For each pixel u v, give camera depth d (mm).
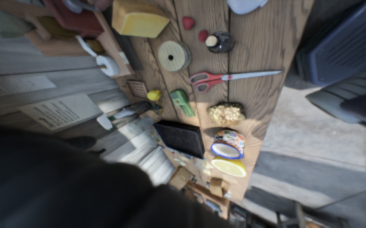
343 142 845
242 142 318
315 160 1064
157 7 221
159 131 592
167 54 266
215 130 421
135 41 326
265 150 1298
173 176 927
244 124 333
